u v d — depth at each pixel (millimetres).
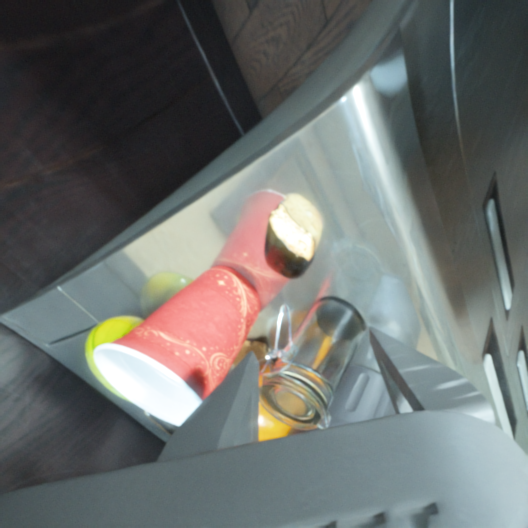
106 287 359
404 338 267
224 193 229
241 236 250
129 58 702
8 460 538
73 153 617
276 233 210
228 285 266
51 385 574
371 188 194
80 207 616
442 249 248
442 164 312
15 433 543
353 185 196
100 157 646
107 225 643
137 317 347
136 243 294
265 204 224
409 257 219
